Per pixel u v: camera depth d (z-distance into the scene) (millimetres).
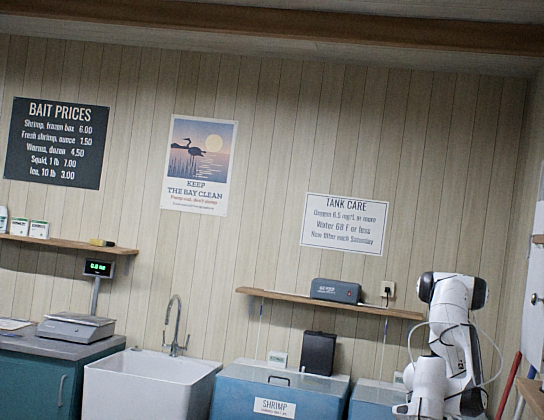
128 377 3431
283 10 3022
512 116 3728
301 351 3741
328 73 3921
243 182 3991
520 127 3718
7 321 4047
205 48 3969
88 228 4157
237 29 3058
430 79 3815
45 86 4242
